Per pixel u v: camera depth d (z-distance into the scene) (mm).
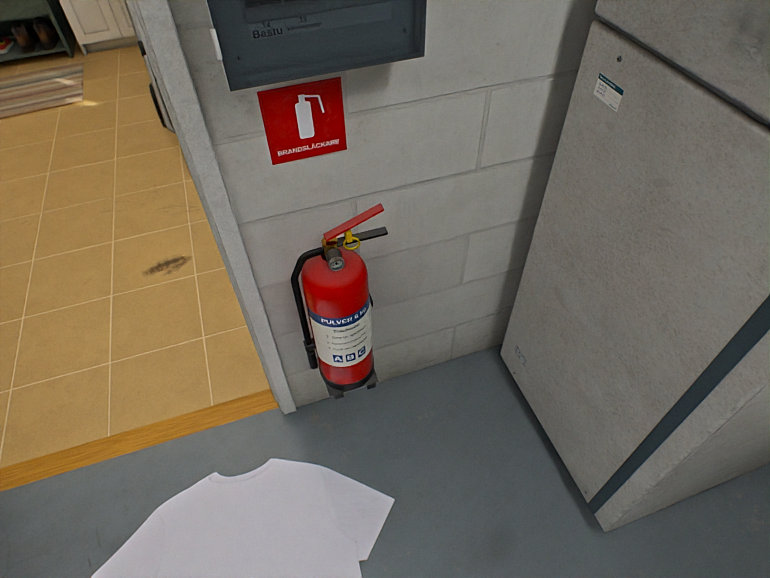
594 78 914
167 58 763
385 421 1613
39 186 2480
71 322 1908
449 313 1547
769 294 691
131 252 2153
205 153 895
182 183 2465
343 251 1079
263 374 1739
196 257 2123
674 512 1408
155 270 2078
